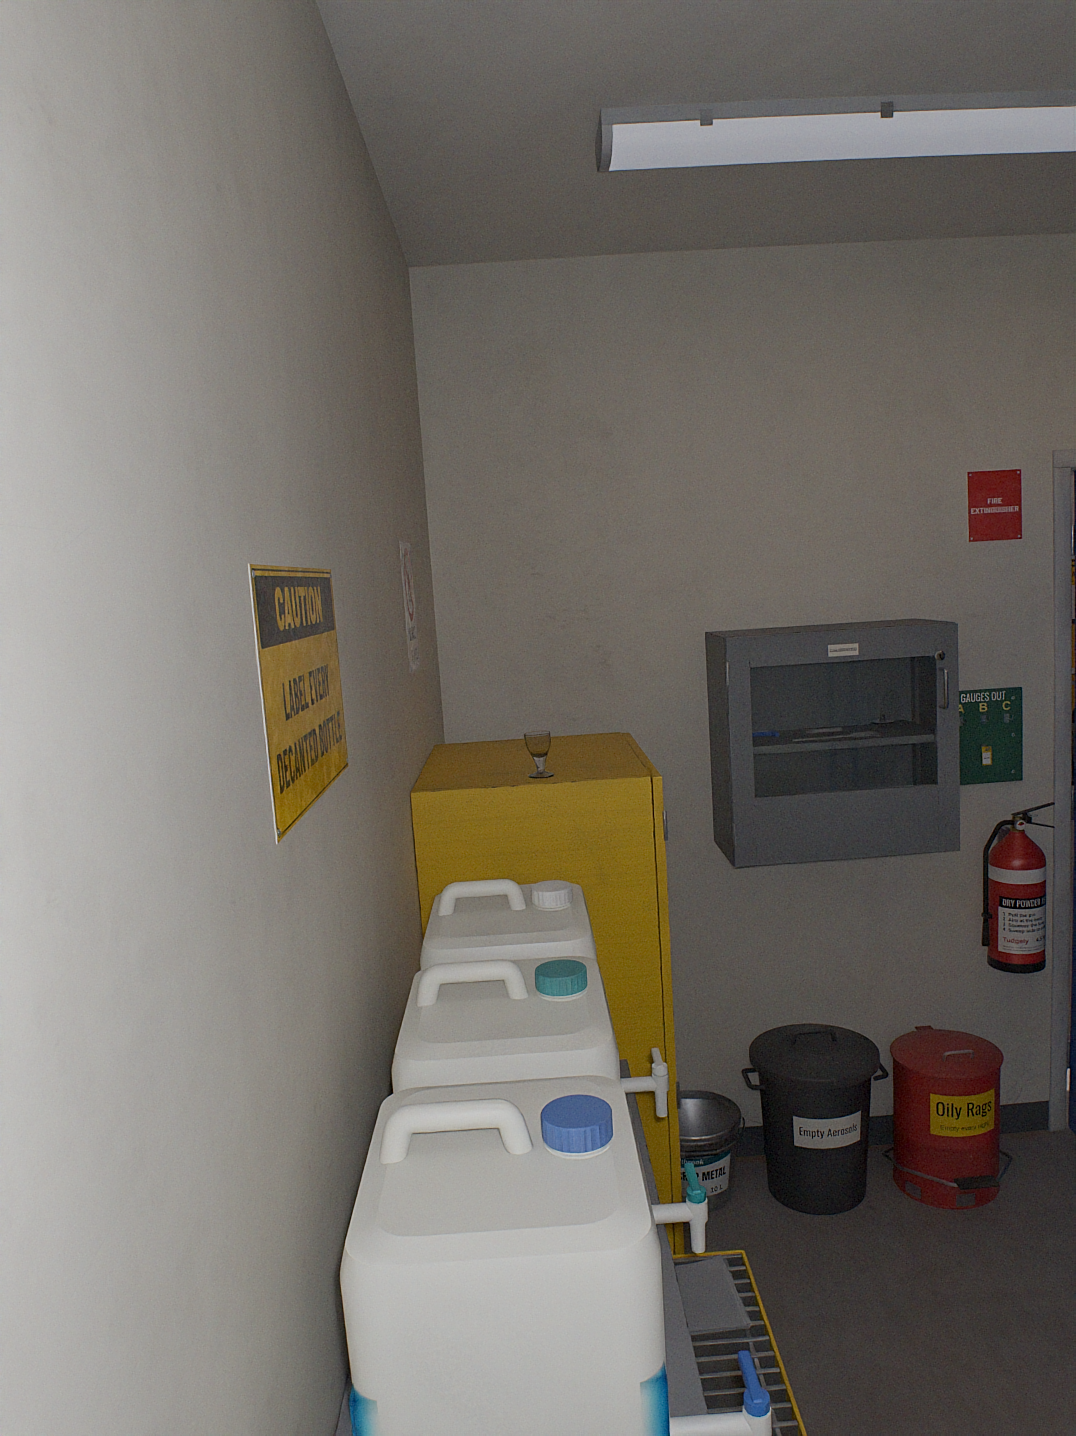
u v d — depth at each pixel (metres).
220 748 0.822
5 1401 0.431
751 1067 3.204
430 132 2.009
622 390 2.924
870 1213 2.904
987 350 2.929
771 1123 2.954
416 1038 1.123
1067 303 2.915
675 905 3.129
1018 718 3.056
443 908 1.541
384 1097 1.502
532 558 2.982
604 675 3.032
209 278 0.871
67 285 0.579
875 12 1.647
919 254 2.890
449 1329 0.754
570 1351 0.759
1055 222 2.783
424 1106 0.881
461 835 2.085
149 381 0.708
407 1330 0.754
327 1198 1.082
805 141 1.996
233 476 0.912
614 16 1.621
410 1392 0.761
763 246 2.877
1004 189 2.508
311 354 1.322
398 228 2.545
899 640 2.733
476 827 2.083
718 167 2.281
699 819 3.095
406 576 2.282
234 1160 0.778
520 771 2.222
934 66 1.845
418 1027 1.150
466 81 1.809
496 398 2.920
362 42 1.650
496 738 3.050
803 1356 2.382
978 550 3.005
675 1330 1.124
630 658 3.027
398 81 1.791
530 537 2.974
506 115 1.956
